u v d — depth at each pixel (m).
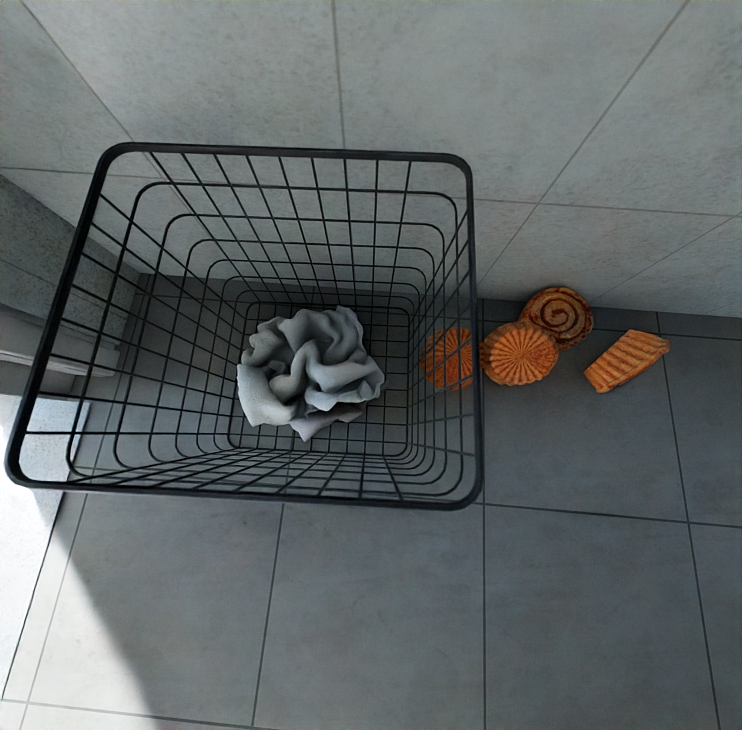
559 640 0.370
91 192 0.216
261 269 0.447
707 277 0.374
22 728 0.352
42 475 0.416
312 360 0.337
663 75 0.181
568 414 0.435
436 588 0.384
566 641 0.370
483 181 0.265
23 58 0.201
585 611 0.377
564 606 0.378
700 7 0.153
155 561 0.393
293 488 0.202
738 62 0.172
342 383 0.337
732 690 0.357
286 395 0.337
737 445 0.423
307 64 0.191
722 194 0.257
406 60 0.185
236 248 0.399
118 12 0.174
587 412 0.435
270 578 0.387
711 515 0.402
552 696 0.357
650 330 0.464
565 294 0.420
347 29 0.173
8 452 0.174
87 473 0.419
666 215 0.285
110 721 0.353
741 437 0.426
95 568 0.391
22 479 0.172
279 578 0.387
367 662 0.366
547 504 0.406
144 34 0.183
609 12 0.157
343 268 0.425
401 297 0.439
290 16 0.169
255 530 0.401
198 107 0.223
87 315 0.408
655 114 0.202
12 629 0.373
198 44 0.186
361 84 0.199
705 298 0.422
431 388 0.445
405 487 0.412
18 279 0.326
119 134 0.250
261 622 0.376
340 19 0.169
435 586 0.384
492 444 0.425
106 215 0.355
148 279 0.489
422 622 0.375
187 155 0.264
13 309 0.330
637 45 0.169
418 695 0.358
